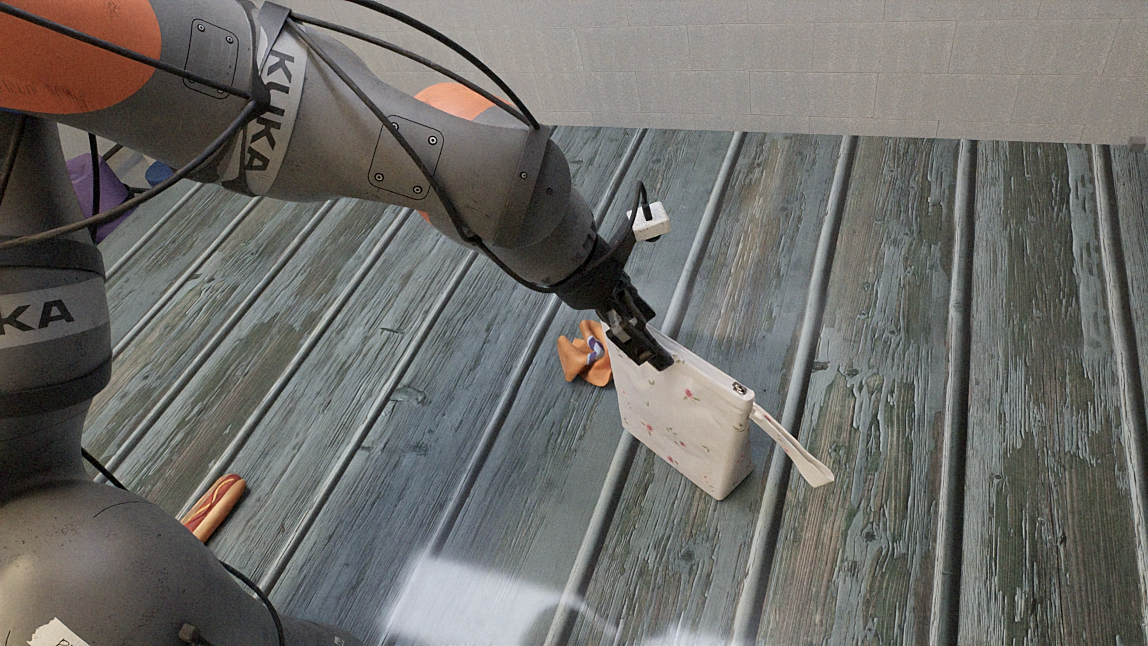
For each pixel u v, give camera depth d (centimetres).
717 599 82.8
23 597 48.5
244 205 158.3
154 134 50.2
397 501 100.0
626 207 132.3
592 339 106.0
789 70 128.6
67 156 229.0
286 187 57.3
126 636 50.6
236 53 51.2
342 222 146.7
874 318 104.8
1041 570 78.1
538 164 60.2
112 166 242.7
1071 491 83.0
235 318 133.2
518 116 60.0
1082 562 77.8
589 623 83.9
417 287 128.9
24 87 43.7
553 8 135.6
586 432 101.5
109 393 126.3
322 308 130.2
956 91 121.3
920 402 94.4
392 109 56.3
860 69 124.1
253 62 51.8
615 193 135.6
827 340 103.8
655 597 84.4
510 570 90.1
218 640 57.7
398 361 117.7
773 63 128.7
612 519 92.0
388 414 110.7
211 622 56.7
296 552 97.8
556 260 70.5
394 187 57.8
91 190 196.8
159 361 129.4
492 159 59.0
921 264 109.8
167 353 130.4
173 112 49.6
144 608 51.6
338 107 55.0
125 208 44.7
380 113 54.1
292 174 56.2
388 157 56.5
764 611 80.9
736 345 106.5
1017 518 82.2
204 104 50.5
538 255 69.6
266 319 131.2
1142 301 97.8
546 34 140.0
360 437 108.8
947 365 97.2
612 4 131.0
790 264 115.0
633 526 90.8
